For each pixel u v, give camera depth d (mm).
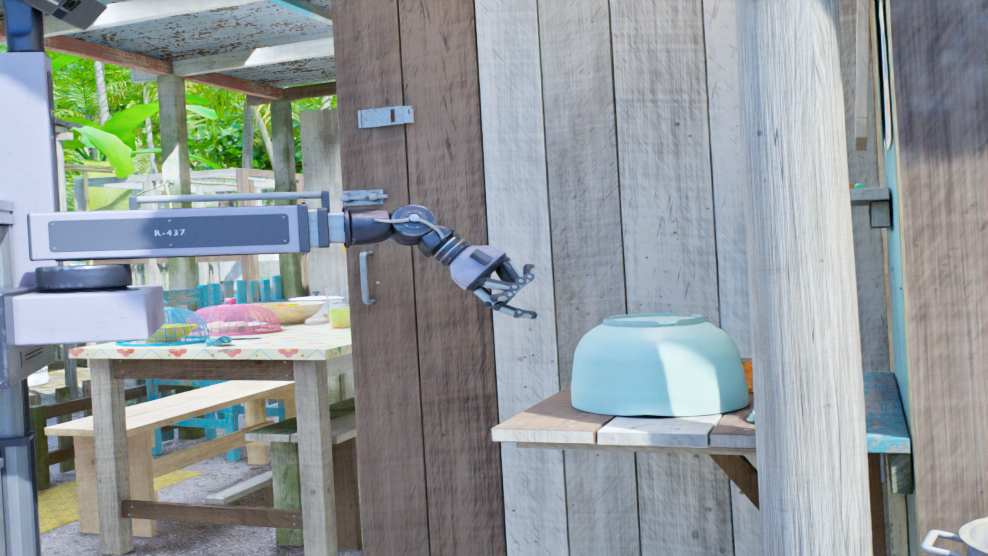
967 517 1175
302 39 5270
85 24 2023
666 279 1953
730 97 1907
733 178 1909
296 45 5108
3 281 1849
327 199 1792
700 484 1940
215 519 3220
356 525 3286
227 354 3139
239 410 5195
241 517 3189
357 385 2169
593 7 1988
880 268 1829
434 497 2117
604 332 1469
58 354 9500
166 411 3772
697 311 1936
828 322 1123
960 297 1172
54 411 4470
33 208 1886
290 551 3305
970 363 1170
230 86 5839
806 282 1127
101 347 3331
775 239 1141
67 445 4581
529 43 2031
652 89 1954
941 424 1182
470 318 2083
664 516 1964
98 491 3344
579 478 2017
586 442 1322
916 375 1189
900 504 1505
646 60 1957
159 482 4351
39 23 1913
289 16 4755
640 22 1959
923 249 1184
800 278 1128
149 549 3381
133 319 1647
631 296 1975
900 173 1190
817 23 1126
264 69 5967
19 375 1646
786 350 1138
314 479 3087
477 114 2069
